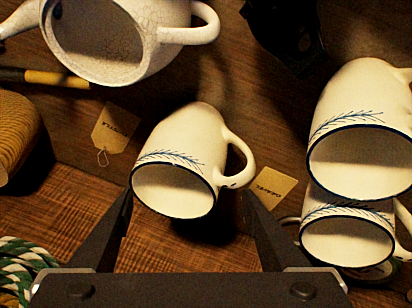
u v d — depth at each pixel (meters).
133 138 0.573
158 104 0.520
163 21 0.360
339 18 0.393
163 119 0.478
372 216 0.413
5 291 0.417
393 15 0.380
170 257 0.614
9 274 0.362
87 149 0.612
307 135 0.499
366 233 0.486
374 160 0.416
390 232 0.417
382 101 0.349
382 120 0.334
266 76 0.456
